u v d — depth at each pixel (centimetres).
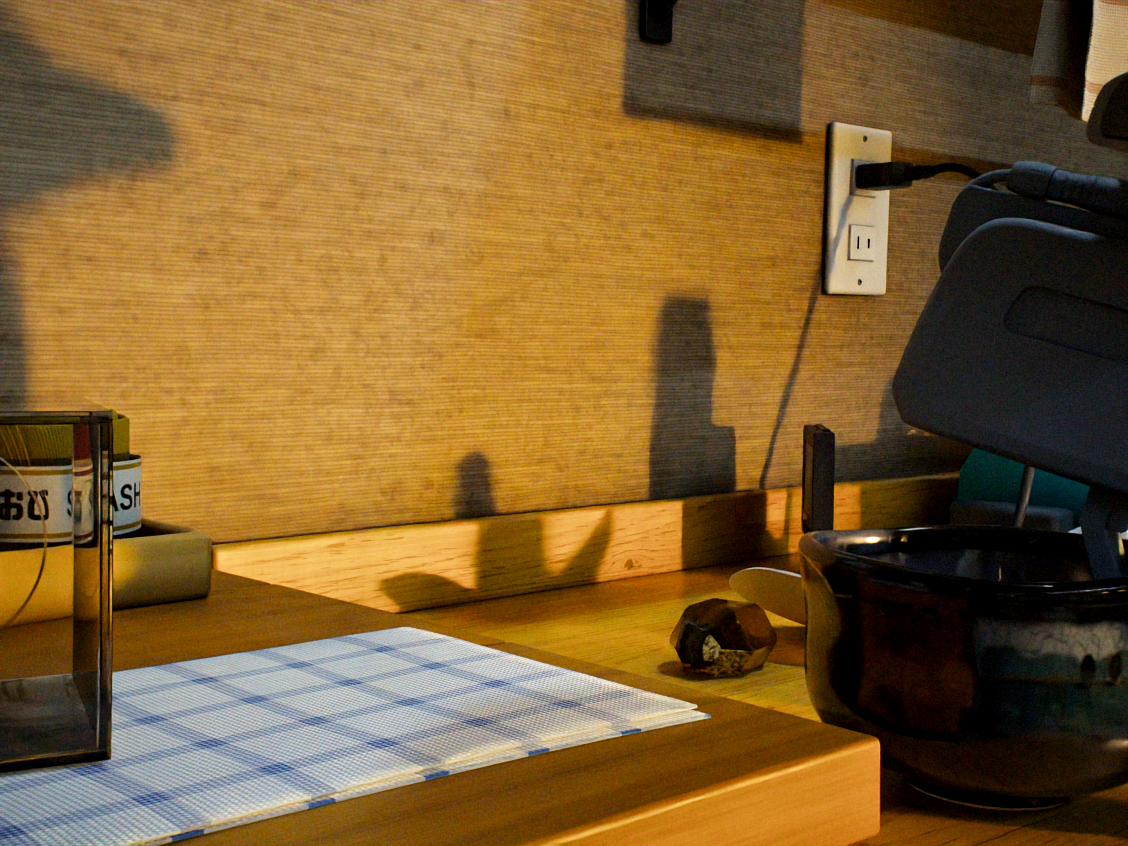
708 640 60.8
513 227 81.4
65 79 63.4
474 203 79.4
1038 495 98.5
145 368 66.5
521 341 82.3
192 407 68.2
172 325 67.3
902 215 107.6
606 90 85.9
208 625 46.7
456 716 34.8
